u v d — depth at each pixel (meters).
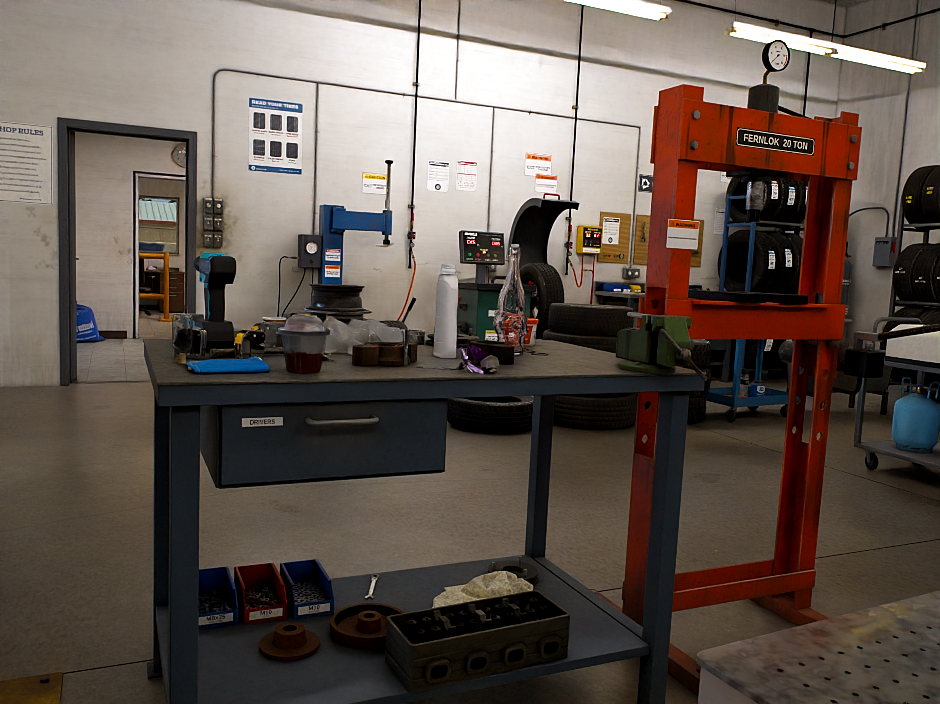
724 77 8.531
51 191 6.048
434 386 1.579
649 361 1.802
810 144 2.298
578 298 8.105
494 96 7.457
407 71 7.083
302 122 6.759
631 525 2.323
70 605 2.428
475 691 2.045
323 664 1.778
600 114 7.953
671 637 2.400
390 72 7.021
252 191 6.657
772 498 3.971
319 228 6.730
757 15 8.614
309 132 6.793
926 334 4.333
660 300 2.279
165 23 6.234
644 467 2.266
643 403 2.298
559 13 7.633
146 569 2.728
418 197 7.267
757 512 3.722
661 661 1.943
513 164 7.623
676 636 2.408
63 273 6.138
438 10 7.134
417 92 7.102
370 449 1.556
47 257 6.091
